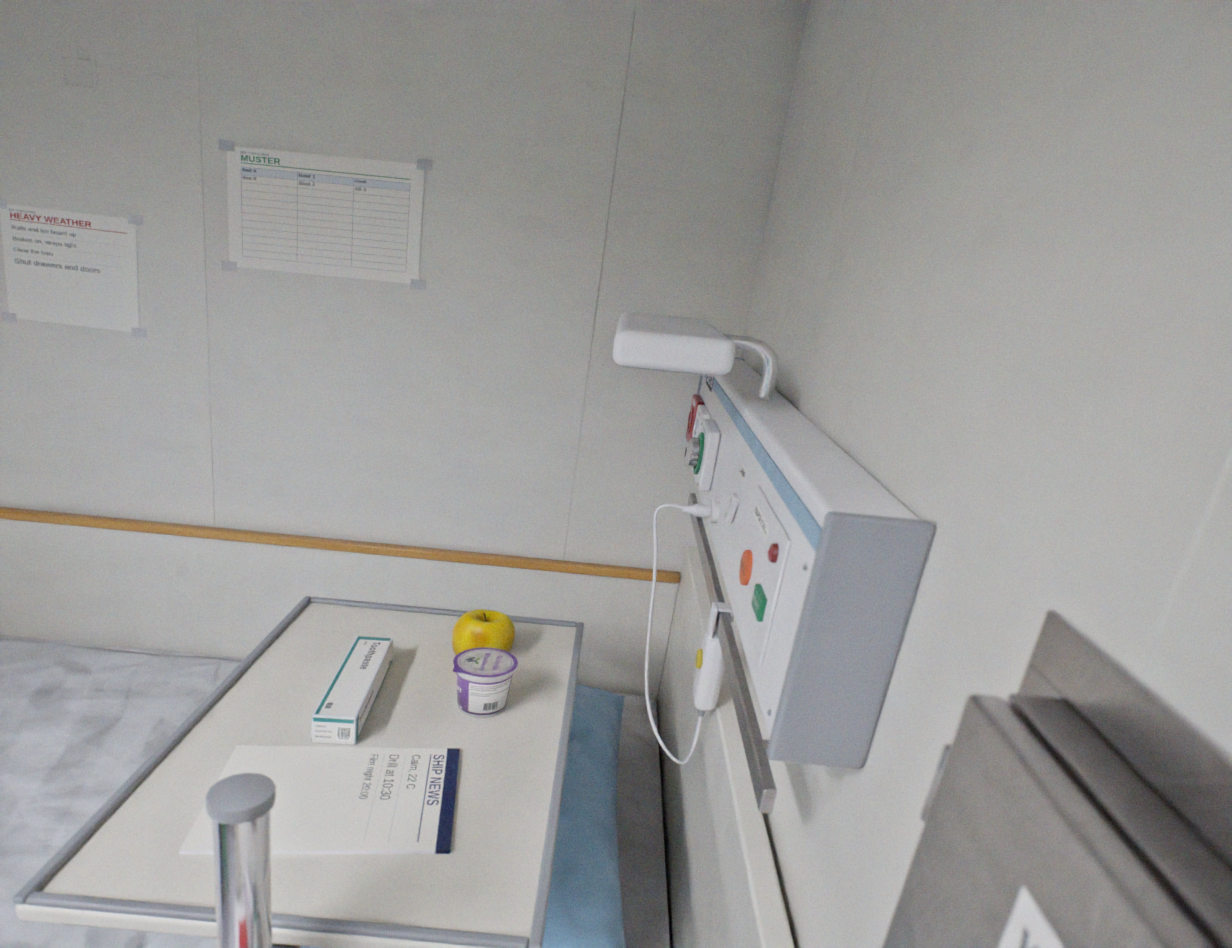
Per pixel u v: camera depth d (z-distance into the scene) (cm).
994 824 29.6
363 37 120.5
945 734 43.6
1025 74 45.1
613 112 123.1
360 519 147.6
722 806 82.4
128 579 150.6
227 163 127.0
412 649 103.6
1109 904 23.0
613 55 120.5
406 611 113.8
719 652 90.0
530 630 111.9
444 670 99.2
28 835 104.2
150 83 123.4
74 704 132.4
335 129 125.0
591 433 140.8
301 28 120.3
